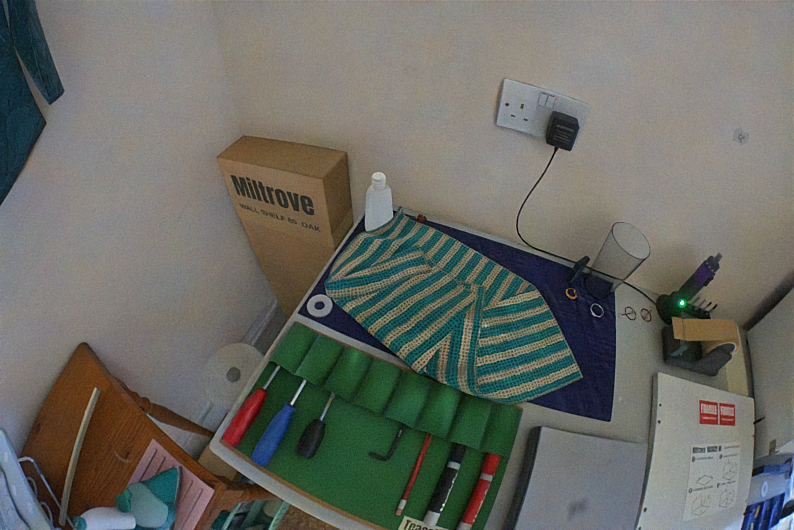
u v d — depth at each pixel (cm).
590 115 39.9
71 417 31.9
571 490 28.0
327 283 50.9
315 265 81.2
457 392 40.6
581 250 58.7
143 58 41.6
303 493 32.1
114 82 38.1
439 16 39.4
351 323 49.8
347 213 73.5
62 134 31.8
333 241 70.5
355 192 75.7
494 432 36.3
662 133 34.6
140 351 61.9
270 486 32.6
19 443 23.0
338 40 48.7
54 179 33.0
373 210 57.2
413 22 41.7
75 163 36.5
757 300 37.2
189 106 57.8
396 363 45.4
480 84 45.3
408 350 44.3
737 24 13.9
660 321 47.0
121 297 54.4
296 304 106.2
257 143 67.3
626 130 38.1
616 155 41.9
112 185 46.2
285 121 68.0
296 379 43.2
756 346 34.1
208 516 28.4
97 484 25.5
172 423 65.7
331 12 44.8
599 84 35.7
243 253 94.7
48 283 35.4
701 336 35.1
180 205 65.6
